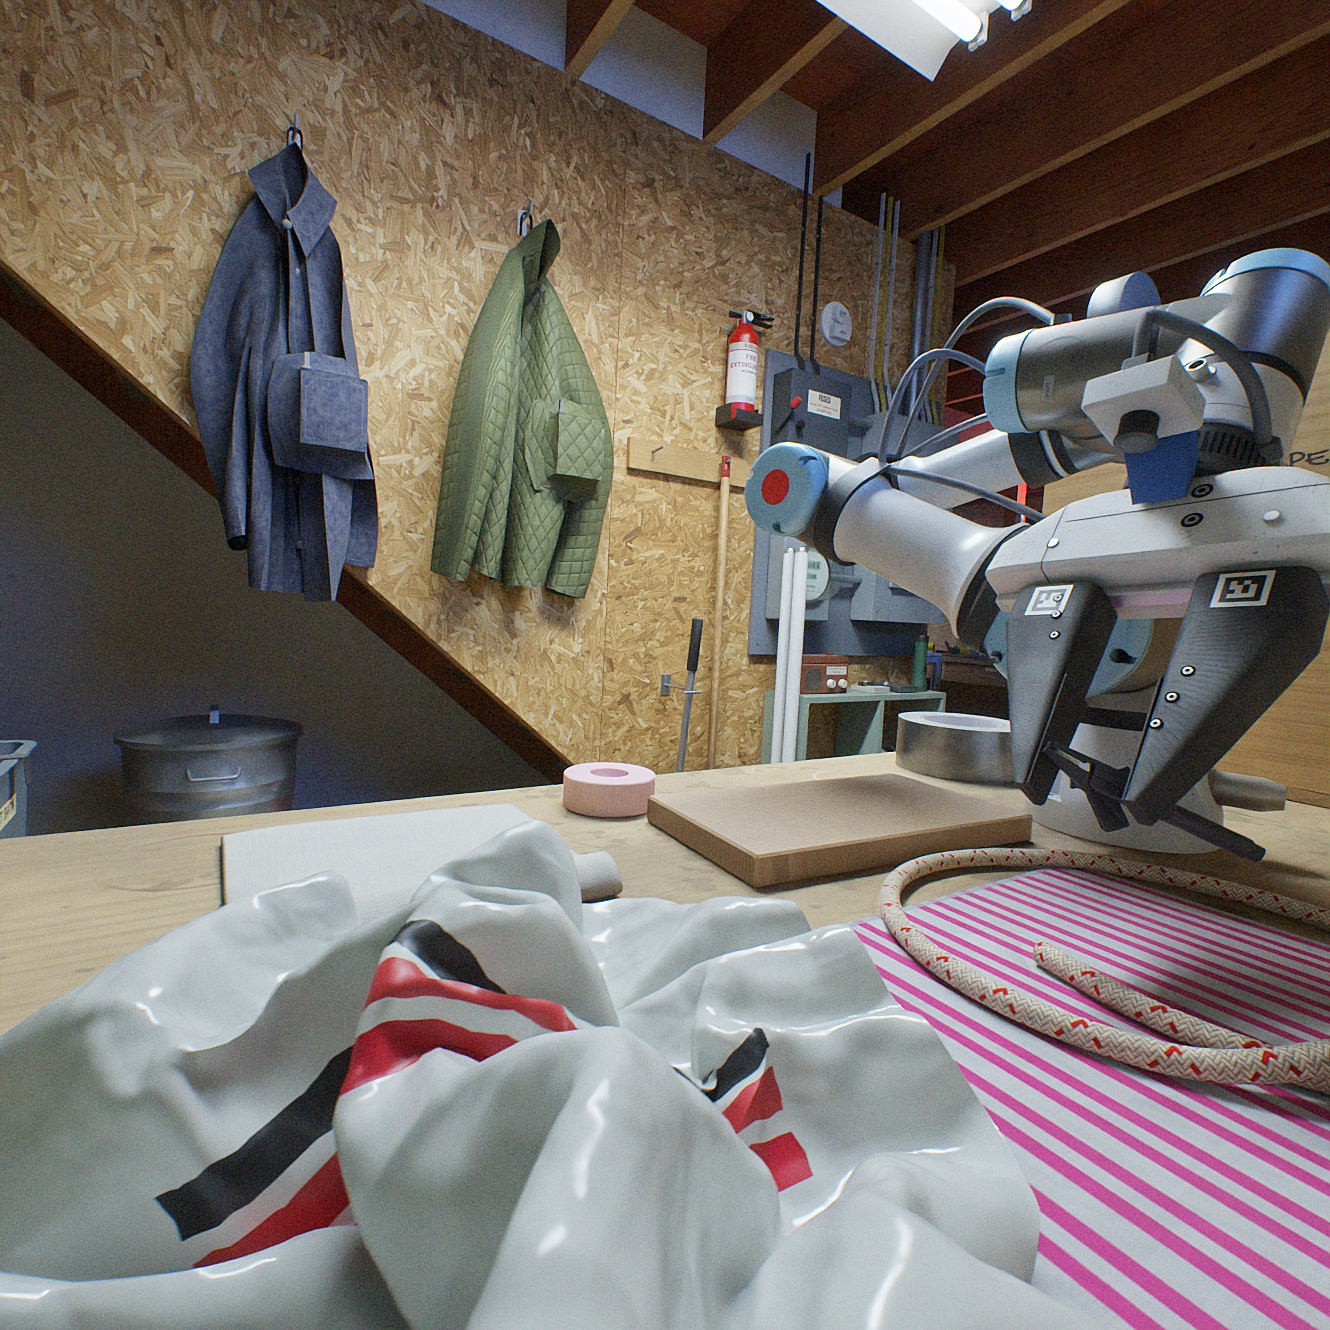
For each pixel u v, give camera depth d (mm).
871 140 1927
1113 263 2538
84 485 1988
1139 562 322
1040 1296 113
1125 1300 155
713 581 2053
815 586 2139
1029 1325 105
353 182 1467
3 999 249
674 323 1906
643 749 1975
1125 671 400
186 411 1351
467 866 239
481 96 1587
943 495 600
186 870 370
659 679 1983
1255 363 341
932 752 686
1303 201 2096
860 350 2284
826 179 2069
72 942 290
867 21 1401
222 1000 189
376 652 2445
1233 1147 204
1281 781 665
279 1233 148
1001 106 2040
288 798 1761
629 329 1836
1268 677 269
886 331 2336
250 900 223
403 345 1547
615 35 1744
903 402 2386
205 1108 151
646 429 1889
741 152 1972
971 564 466
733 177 1965
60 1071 154
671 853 433
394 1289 115
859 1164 152
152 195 1295
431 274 1565
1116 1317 151
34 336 1876
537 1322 69
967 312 3029
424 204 1544
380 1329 126
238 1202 146
